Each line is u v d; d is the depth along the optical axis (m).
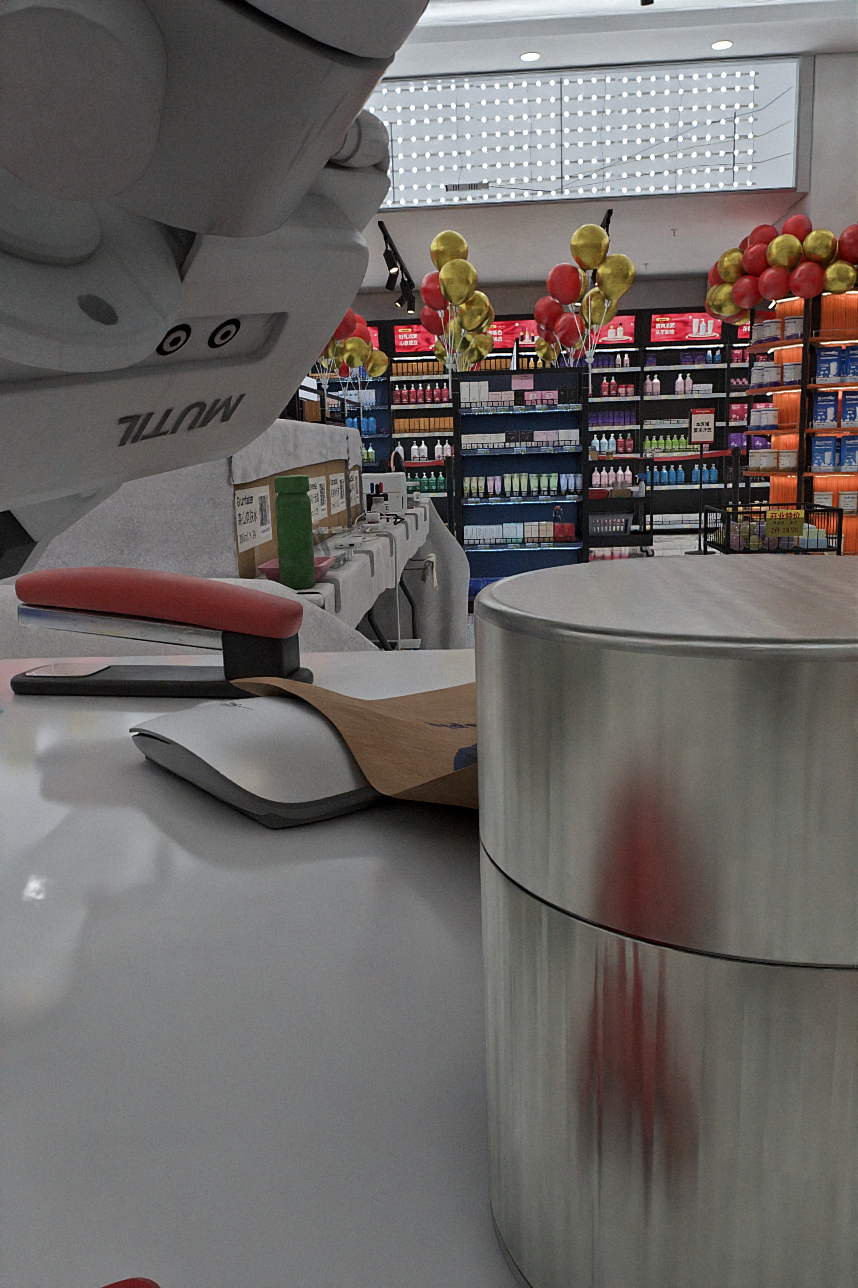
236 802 0.305
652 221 7.949
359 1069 0.182
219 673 0.480
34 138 0.102
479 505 6.418
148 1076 0.182
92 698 0.473
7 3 0.096
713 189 7.177
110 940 0.234
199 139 0.121
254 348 0.225
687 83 7.048
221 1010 0.203
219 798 0.325
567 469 6.338
